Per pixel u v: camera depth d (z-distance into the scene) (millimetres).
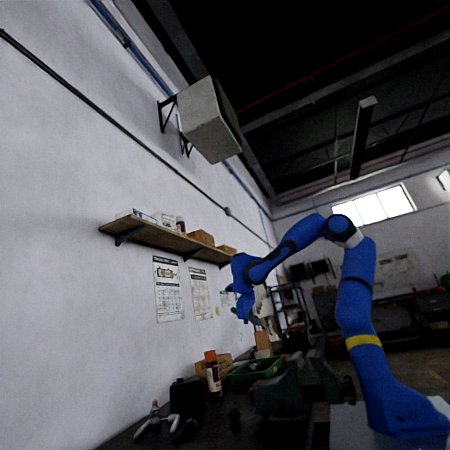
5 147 961
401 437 687
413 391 756
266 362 1537
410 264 5684
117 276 1268
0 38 1094
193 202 2485
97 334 1062
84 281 1086
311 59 3541
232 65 3364
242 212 4343
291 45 3276
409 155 6361
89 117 1465
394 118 5101
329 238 1004
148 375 1244
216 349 1954
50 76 1290
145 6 2583
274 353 1961
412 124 5457
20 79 1120
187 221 2220
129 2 2449
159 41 2925
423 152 6247
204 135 2197
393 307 5045
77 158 1278
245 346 2513
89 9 1858
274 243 6644
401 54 3099
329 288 5828
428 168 6100
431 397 882
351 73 3254
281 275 5996
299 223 1041
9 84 1063
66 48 1476
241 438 726
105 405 993
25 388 777
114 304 1194
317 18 3032
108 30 2023
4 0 1179
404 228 5948
